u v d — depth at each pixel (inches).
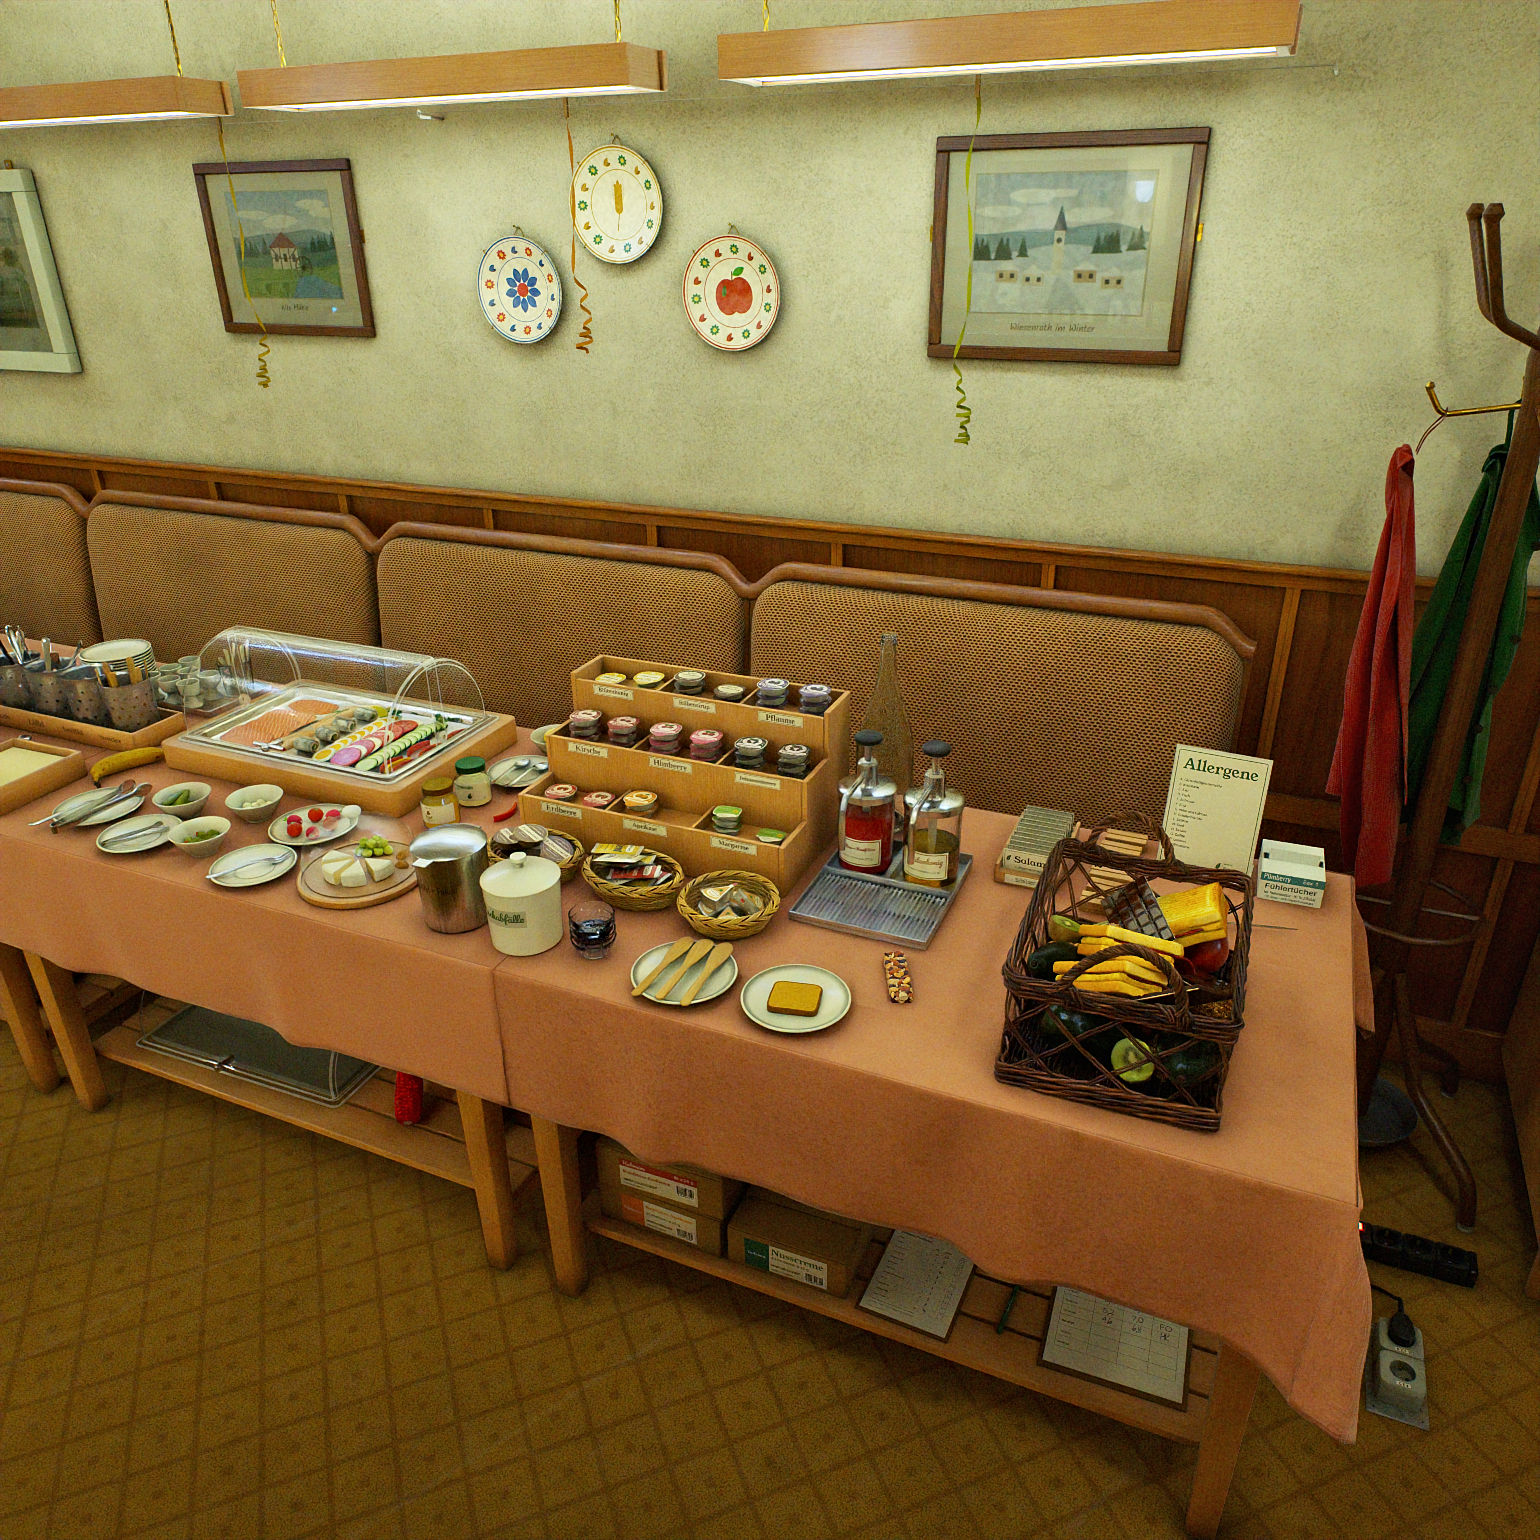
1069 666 96.78
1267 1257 55.59
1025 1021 63.92
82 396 139.79
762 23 92.83
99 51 119.14
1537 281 79.64
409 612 122.83
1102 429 94.75
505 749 98.39
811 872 79.47
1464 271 81.04
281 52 110.90
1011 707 99.63
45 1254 87.85
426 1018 73.84
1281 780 100.09
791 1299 77.20
